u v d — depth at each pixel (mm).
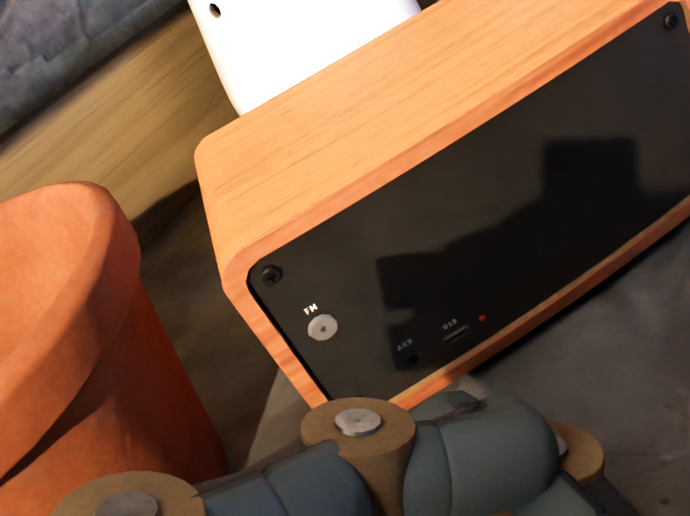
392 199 144
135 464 131
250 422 191
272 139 179
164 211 347
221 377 216
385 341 155
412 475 59
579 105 151
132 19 439
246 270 137
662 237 176
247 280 140
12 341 196
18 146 290
